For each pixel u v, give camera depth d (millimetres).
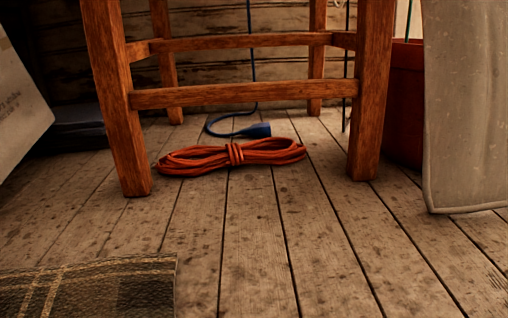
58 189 521
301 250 363
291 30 854
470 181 379
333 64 903
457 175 381
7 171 479
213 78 896
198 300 296
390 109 535
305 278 321
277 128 787
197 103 442
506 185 379
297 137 721
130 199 487
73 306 274
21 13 711
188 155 601
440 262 326
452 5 355
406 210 427
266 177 542
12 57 537
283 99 451
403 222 401
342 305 285
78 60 836
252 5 816
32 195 498
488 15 337
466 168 375
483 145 367
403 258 338
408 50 441
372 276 317
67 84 863
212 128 805
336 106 962
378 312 273
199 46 597
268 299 296
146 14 802
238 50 867
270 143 630
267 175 549
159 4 672
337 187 499
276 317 276
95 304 278
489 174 374
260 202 467
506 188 381
